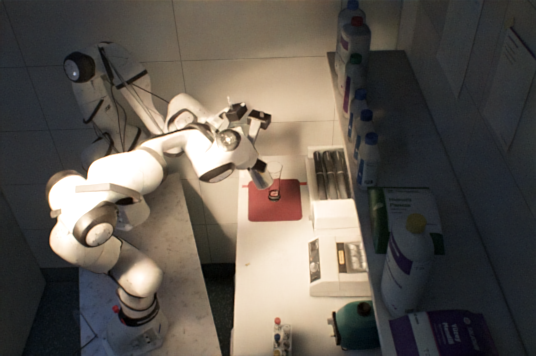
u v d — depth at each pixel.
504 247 1.115
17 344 2.540
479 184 1.242
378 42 1.988
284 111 2.187
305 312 1.685
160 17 1.902
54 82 2.069
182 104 1.763
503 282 1.124
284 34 1.958
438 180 1.387
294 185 2.113
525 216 1.017
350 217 1.839
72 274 2.860
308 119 2.216
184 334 1.773
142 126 2.221
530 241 0.999
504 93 1.088
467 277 1.158
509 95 1.065
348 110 1.568
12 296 2.512
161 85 2.091
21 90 2.090
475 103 1.251
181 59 2.017
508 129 1.074
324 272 1.685
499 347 1.032
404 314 1.061
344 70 1.617
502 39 1.093
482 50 1.199
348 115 1.580
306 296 1.730
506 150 1.078
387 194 1.232
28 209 2.531
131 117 2.189
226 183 2.446
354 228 1.878
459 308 1.101
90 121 1.868
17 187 2.435
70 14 1.885
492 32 1.141
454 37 1.369
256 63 2.036
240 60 2.026
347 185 2.036
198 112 1.773
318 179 2.007
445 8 1.437
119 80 1.724
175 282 1.931
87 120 1.868
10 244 2.513
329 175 2.018
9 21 1.896
